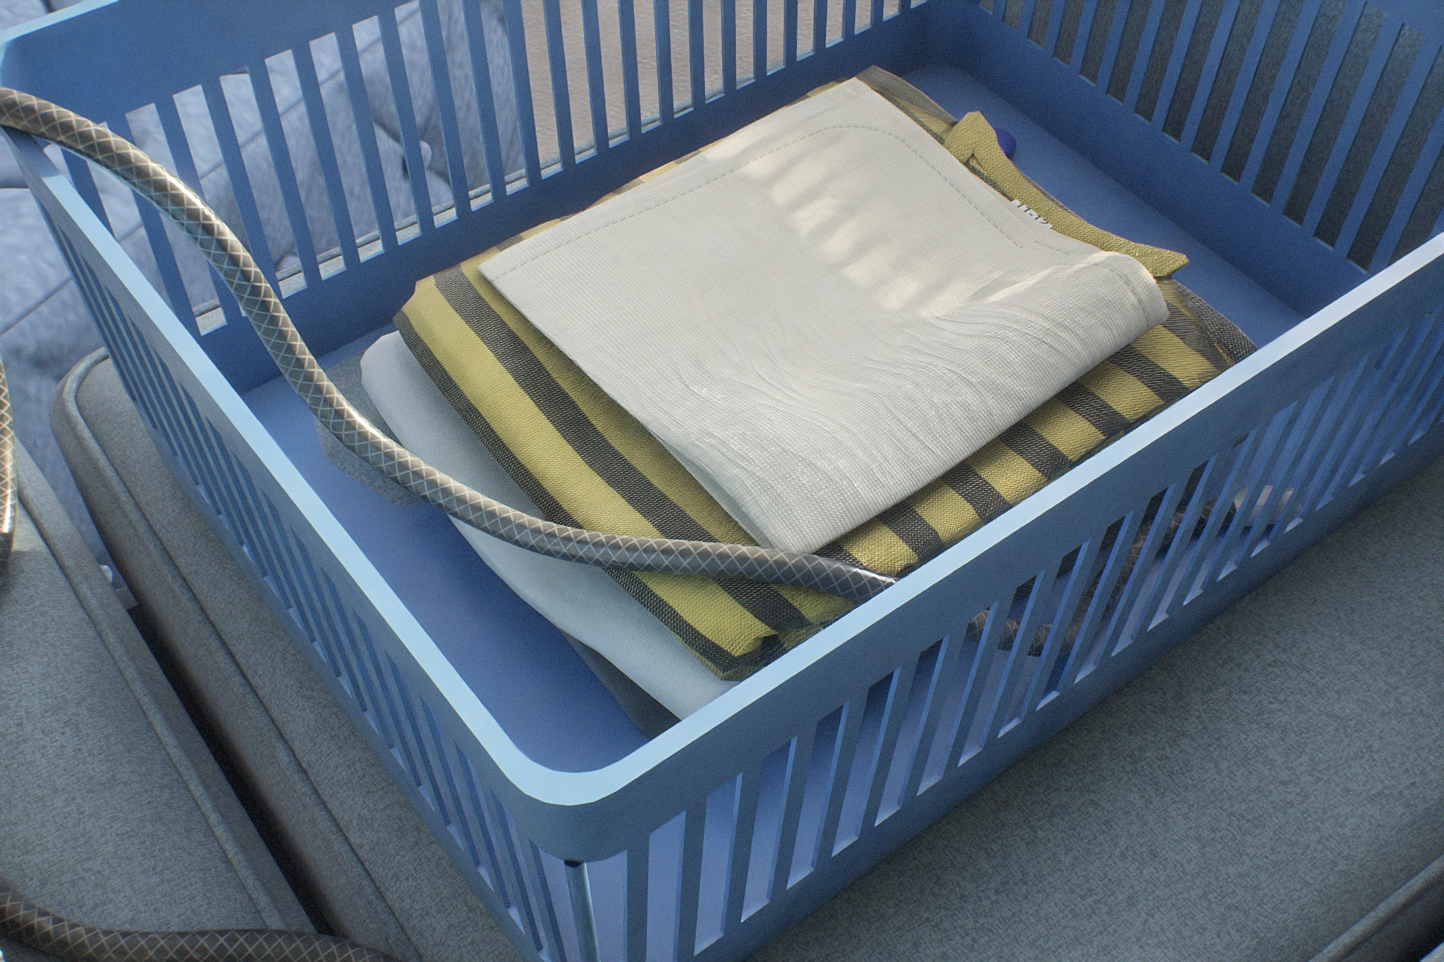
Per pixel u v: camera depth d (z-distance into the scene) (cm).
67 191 52.6
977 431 61.0
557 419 63.3
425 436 66.1
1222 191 78.5
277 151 67.1
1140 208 82.5
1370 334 54.0
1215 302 78.3
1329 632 66.7
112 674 66.6
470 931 58.9
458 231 75.7
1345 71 74.7
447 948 59.1
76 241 56.5
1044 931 59.3
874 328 65.0
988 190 70.4
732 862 49.3
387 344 68.2
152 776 63.2
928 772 62.0
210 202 92.1
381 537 68.6
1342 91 75.3
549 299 65.8
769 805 61.0
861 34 84.9
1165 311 64.7
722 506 59.6
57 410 76.5
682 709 58.7
